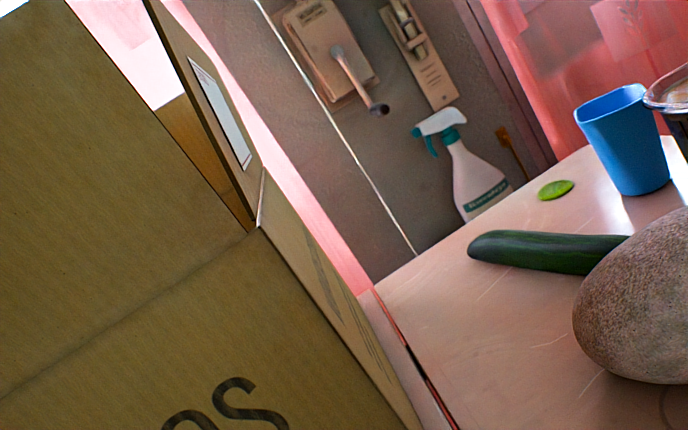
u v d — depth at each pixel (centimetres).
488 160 88.8
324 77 75.7
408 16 79.1
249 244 21.9
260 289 22.4
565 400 29.8
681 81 35.8
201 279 21.8
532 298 40.5
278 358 23.2
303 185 67.3
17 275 19.5
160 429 22.7
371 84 81.8
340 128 82.7
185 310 21.9
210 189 20.7
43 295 20.1
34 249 19.4
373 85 81.9
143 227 20.3
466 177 80.0
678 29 65.2
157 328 21.8
